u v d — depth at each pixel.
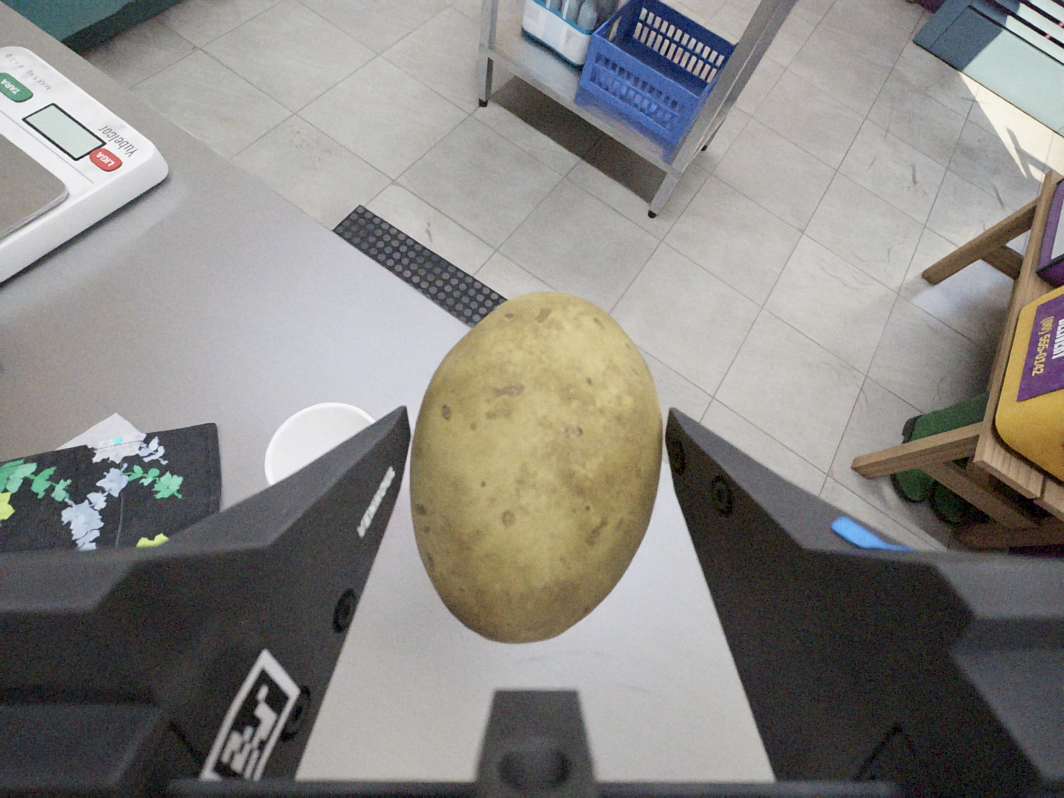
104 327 0.366
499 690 0.057
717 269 1.634
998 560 0.055
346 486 0.093
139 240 0.395
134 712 0.054
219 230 0.410
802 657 0.074
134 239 0.394
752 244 1.703
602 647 0.347
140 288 0.381
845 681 0.066
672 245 1.637
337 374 0.384
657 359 1.469
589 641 0.346
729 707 0.347
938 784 0.051
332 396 0.377
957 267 1.692
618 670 0.343
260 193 0.430
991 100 2.296
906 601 0.055
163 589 0.055
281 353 0.382
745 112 1.952
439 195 1.544
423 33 1.793
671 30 2.060
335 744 0.301
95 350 0.359
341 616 0.094
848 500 1.409
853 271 1.740
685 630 0.361
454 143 1.631
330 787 0.055
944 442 1.173
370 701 0.311
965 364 1.675
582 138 1.743
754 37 1.096
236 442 0.353
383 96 1.651
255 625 0.070
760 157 1.871
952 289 1.796
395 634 0.327
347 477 0.093
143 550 0.062
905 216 1.895
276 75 1.603
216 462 0.343
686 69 1.589
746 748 0.339
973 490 1.247
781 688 0.080
